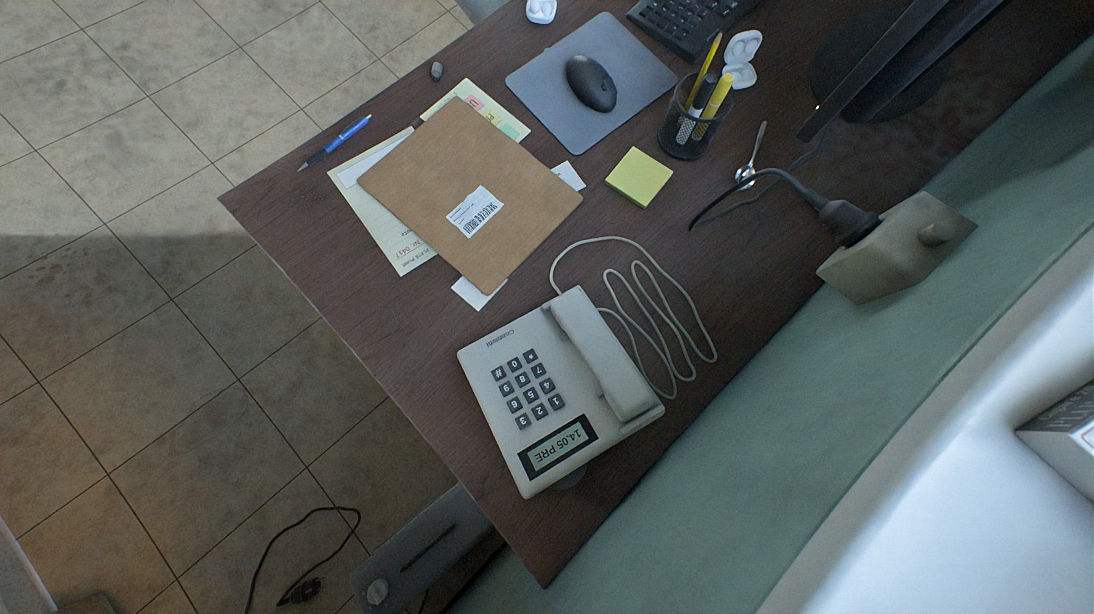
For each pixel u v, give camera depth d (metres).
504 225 0.676
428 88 0.757
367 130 0.731
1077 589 0.218
